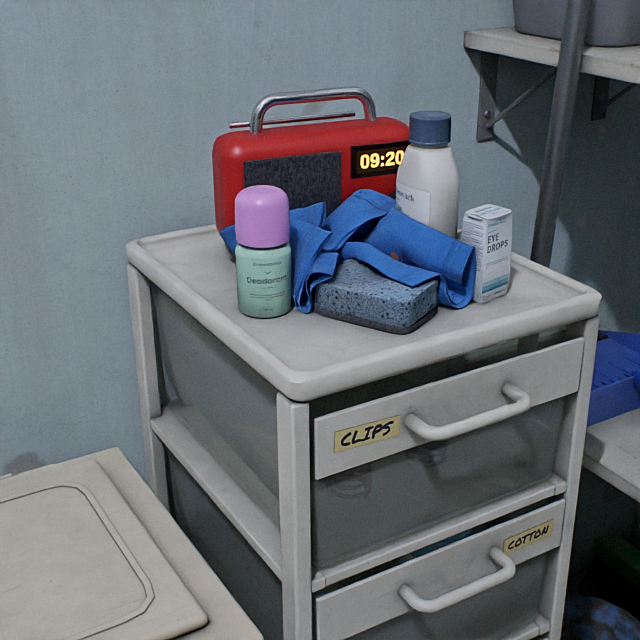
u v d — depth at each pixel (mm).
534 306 839
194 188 1016
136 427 1084
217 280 898
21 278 954
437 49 1110
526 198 1265
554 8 1037
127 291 1018
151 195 993
